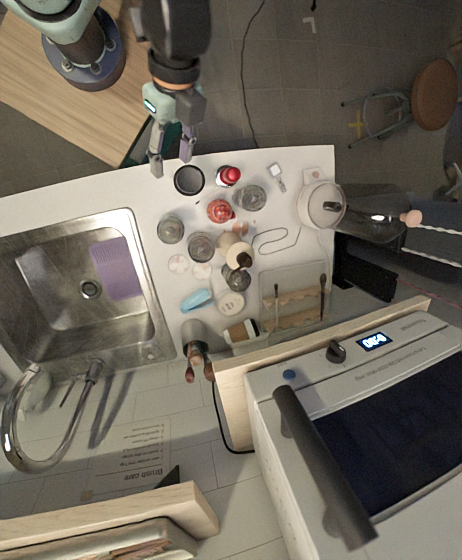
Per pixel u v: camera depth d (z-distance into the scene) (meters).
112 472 0.396
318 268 0.684
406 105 1.015
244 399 0.340
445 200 1.842
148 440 0.460
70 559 0.178
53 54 0.358
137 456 0.426
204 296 0.595
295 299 0.655
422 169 1.647
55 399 0.595
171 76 0.151
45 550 0.184
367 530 0.096
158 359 0.687
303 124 1.317
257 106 1.221
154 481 0.377
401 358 0.265
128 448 0.445
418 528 0.120
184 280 0.606
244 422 0.369
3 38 0.352
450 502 0.128
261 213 0.580
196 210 0.542
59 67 0.369
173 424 0.497
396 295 0.858
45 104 0.419
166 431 0.479
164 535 0.195
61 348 0.657
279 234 0.615
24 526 0.192
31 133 1.015
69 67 0.369
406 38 1.203
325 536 0.128
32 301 0.671
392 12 1.122
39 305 0.697
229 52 1.071
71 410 0.554
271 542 0.274
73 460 0.423
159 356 0.678
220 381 0.310
